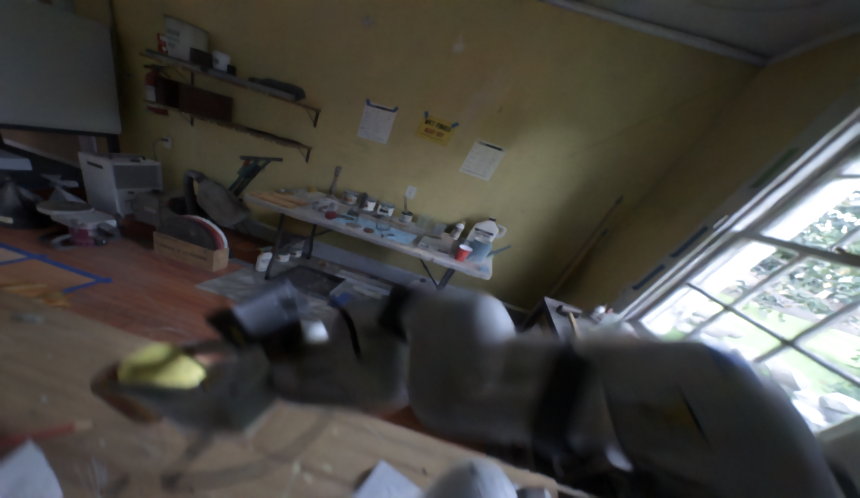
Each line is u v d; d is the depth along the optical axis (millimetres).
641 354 138
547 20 1460
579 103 1599
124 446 378
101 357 478
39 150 2442
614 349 146
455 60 1611
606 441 130
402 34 1599
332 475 417
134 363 296
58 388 418
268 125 1983
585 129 1652
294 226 2342
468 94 1677
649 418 121
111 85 1902
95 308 1314
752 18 1175
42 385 416
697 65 1436
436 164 1900
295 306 255
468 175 1895
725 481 117
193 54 1648
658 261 1310
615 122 1610
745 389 114
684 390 119
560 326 1200
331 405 223
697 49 1409
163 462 375
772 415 110
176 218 1691
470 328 187
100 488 336
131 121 2162
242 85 1608
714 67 1428
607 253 1793
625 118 1593
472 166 1861
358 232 1550
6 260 1423
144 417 307
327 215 1568
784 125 1107
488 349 176
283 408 487
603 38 1453
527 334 188
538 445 145
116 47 1919
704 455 113
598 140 1666
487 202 1957
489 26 1513
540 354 160
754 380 117
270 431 448
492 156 1811
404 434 507
